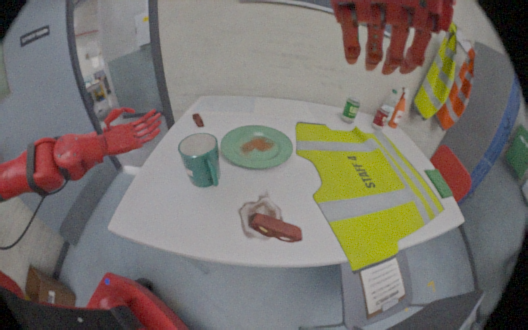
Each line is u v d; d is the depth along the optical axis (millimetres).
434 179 361
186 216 288
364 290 360
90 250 708
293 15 467
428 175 381
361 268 221
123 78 1732
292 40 557
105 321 169
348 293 368
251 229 277
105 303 236
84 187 861
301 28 508
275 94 761
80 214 792
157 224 268
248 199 324
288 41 563
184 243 248
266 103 695
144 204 297
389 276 373
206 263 832
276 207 312
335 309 606
